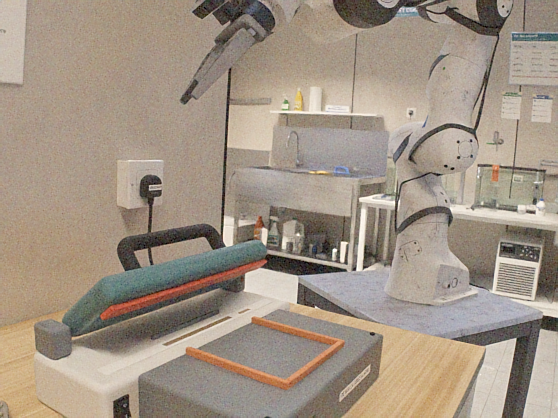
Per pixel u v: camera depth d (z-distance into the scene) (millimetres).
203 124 1021
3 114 647
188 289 557
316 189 4027
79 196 779
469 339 906
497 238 3892
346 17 699
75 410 450
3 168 658
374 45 4293
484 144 3885
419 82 4117
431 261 1031
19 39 647
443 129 951
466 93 1000
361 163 4454
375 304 1016
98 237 822
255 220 5108
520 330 976
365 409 530
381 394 565
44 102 701
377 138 4354
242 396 431
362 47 4353
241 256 631
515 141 3756
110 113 811
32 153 695
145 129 885
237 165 5167
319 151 4662
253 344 548
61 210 752
